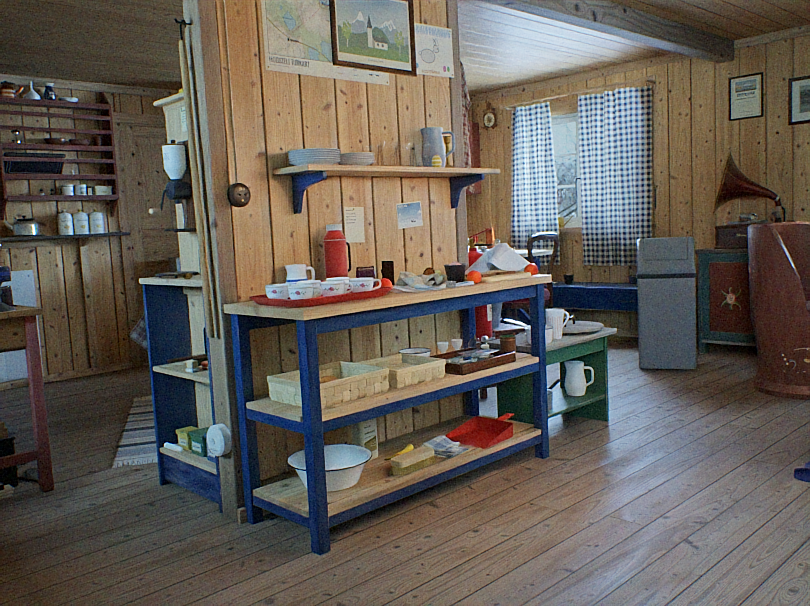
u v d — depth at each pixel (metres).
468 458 2.826
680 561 2.173
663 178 5.829
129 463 3.400
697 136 5.601
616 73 6.004
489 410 4.015
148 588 2.177
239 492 2.627
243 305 2.475
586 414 3.759
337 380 2.436
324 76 2.816
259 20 2.611
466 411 3.447
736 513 2.494
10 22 4.002
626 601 1.965
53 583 2.241
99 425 4.130
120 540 2.535
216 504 2.827
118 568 2.320
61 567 2.349
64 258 5.541
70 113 5.533
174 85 5.892
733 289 5.094
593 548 2.288
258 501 2.581
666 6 4.357
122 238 5.824
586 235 6.246
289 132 2.717
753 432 3.380
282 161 2.701
